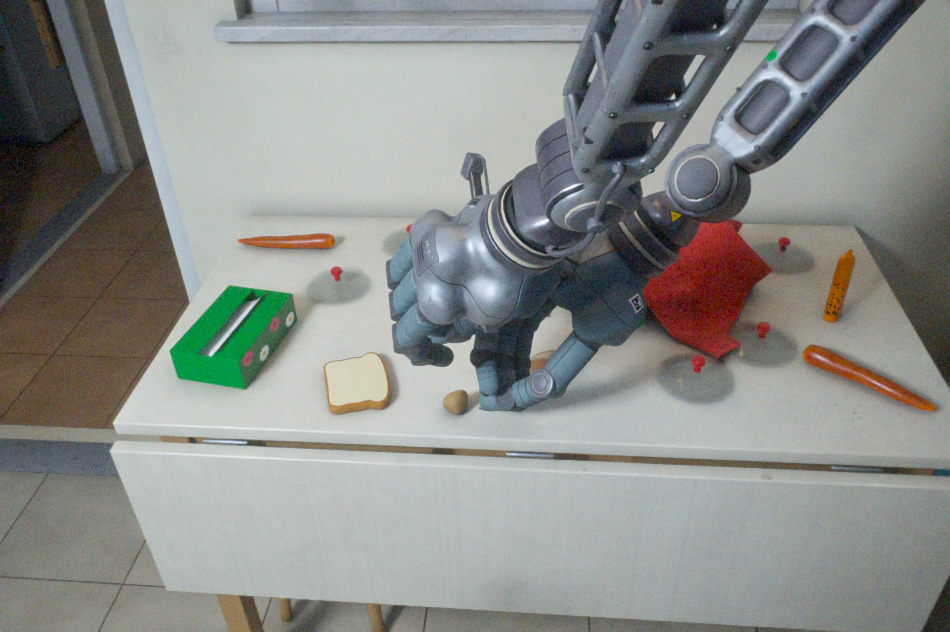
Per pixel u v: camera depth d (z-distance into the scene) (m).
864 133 1.341
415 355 0.873
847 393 1.071
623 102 0.510
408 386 1.110
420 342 0.835
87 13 3.080
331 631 1.647
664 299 1.169
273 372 1.143
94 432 2.144
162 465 1.070
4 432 2.155
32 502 1.952
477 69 1.337
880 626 1.132
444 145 1.421
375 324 1.229
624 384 1.100
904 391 1.044
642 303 0.917
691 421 1.038
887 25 0.825
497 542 1.100
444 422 1.050
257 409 1.081
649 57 0.472
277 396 1.101
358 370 1.119
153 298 2.654
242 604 1.364
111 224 3.071
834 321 1.200
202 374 1.119
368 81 1.365
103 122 3.302
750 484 0.993
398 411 1.070
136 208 3.171
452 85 1.356
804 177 1.395
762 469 1.002
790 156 1.376
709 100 1.332
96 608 1.707
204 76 1.386
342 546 1.135
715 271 1.204
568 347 0.946
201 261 1.612
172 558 1.187
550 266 0.731
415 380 1.120
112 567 1.791
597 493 1.027
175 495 1.103
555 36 1.260
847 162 1.373
